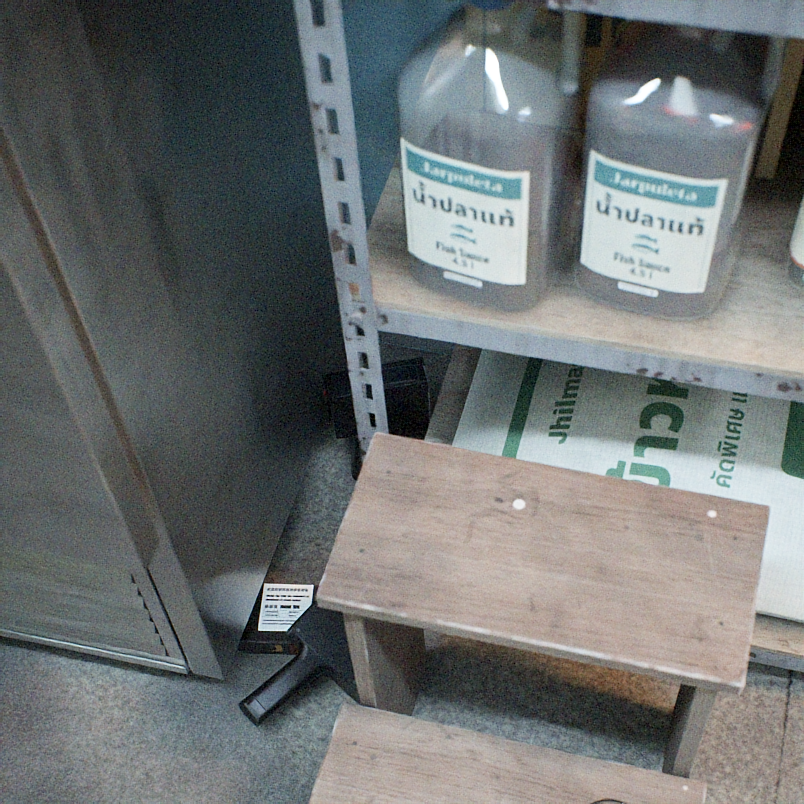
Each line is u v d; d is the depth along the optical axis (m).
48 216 1.035
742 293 1.276
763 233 1.318
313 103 1.094
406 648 1.598
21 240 1.003
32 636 1.712
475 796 1.417
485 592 1.263
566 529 1.301
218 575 1.589
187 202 1.288
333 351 1.896
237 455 1.571
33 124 0.992
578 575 1.272
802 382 1.233
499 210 1.157
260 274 1.529
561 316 1.266
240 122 1.385
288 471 1.791
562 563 1.280
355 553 1.290
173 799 1.688
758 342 1.243
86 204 1.091
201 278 1.357
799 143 1.385
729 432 1.617
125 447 1.275
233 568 1.640
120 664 1.794
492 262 1.212
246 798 1.687
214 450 1.490
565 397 1.686
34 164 1.002
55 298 1.068
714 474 1.602
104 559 1.359
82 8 1.034
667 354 1.246
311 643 1.707
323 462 1.972
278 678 1.687
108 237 1.139
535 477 1.336
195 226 1.317
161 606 1.555
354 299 1.289
